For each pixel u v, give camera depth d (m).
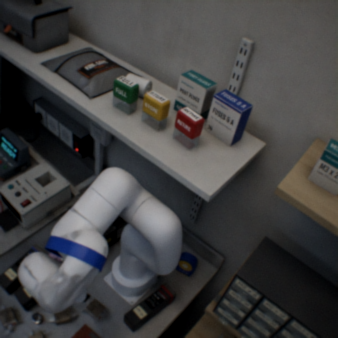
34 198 1.131
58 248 0.598
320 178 0.597
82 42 1.025
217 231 1.106
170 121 0.793
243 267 0.740
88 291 1.040
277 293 0.703
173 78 0.917
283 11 0.637
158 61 0.921
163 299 1.001
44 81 0.847
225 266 1.168
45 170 1.229
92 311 0.966
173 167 0.686
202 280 1.130
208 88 0.740
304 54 0.654
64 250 0.590
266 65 0.723
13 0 0.927
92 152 1.381
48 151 1.448
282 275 0.737
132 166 1.242
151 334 0.974
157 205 0.706
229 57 0.774
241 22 0.709
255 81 0.761
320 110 0.690
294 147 0.776
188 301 1.069
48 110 1.365
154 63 0.934
